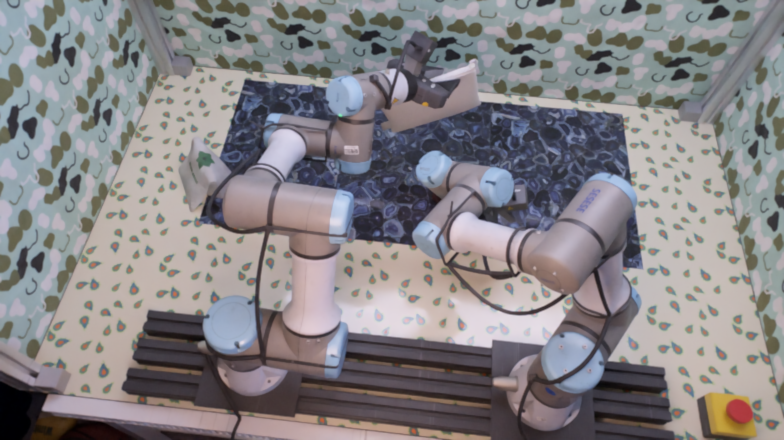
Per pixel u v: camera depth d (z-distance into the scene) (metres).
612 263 0.826
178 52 1.480
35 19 1.015
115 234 1.253
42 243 1.095
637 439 1.015
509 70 1.408
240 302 0.907
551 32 1.297
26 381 1.028
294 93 1.472
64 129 1.127
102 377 1.093
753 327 1.161
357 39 1.377
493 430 1.007
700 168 1.365
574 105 1.463
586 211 0.758
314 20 1.342
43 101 1.057
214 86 1.481
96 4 1.192
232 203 0.781
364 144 0.957
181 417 1.060
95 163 1.245
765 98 1.226
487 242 0.821
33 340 1.098
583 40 1.307
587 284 0.873
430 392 1.047
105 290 1.185
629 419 1.051
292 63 1.468
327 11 1.316
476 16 1.282
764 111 1.224
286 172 0.884
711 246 1.256
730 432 1.004
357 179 1.335
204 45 1.449
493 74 1.424
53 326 1.144
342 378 1.057
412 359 1.078
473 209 0.908
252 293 1.185
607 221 0.754
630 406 1.045
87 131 1.204
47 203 1.097
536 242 0.761
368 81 0.926
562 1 1.226
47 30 1.049
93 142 1.230
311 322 0.859
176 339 1.133
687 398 1.086
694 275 1.219
